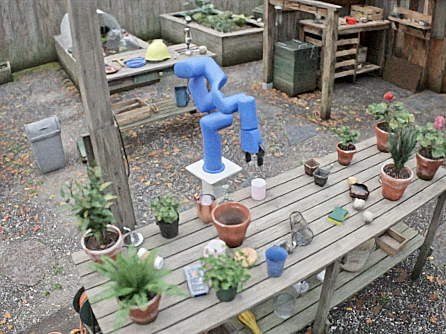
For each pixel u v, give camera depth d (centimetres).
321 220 169.9
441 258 248.9
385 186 176.9
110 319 127.7
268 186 192.9
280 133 411.6
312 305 190.1
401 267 246.8
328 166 206.6
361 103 475.9
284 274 144.4
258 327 180.4
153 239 162.6
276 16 436.5
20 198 323.5
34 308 223.0
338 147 207.4
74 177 349.9
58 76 606.0
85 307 198.3
